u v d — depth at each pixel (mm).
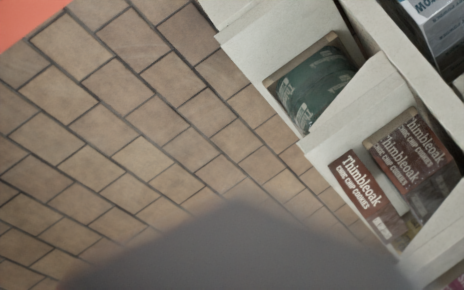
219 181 2449
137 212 2336
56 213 2137
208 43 1978
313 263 58
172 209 2423
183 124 2154
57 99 1838
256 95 2235
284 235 62
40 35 1678
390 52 1602
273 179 2610
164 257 53
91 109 1922
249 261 56
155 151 2173
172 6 1825
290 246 60
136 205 2308
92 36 1760
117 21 1768
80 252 2330
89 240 2310
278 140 2458
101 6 1713
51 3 416
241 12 1765
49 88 1800
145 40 1856
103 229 2307
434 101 1528
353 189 1615
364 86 1610
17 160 1910
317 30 1893
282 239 61
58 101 1844
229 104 2199
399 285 58
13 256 2173
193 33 1925
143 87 1966
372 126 1640
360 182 1618
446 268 1495
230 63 2077
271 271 55
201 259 54
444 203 1456
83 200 2159
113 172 2141
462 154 1675
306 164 2654
